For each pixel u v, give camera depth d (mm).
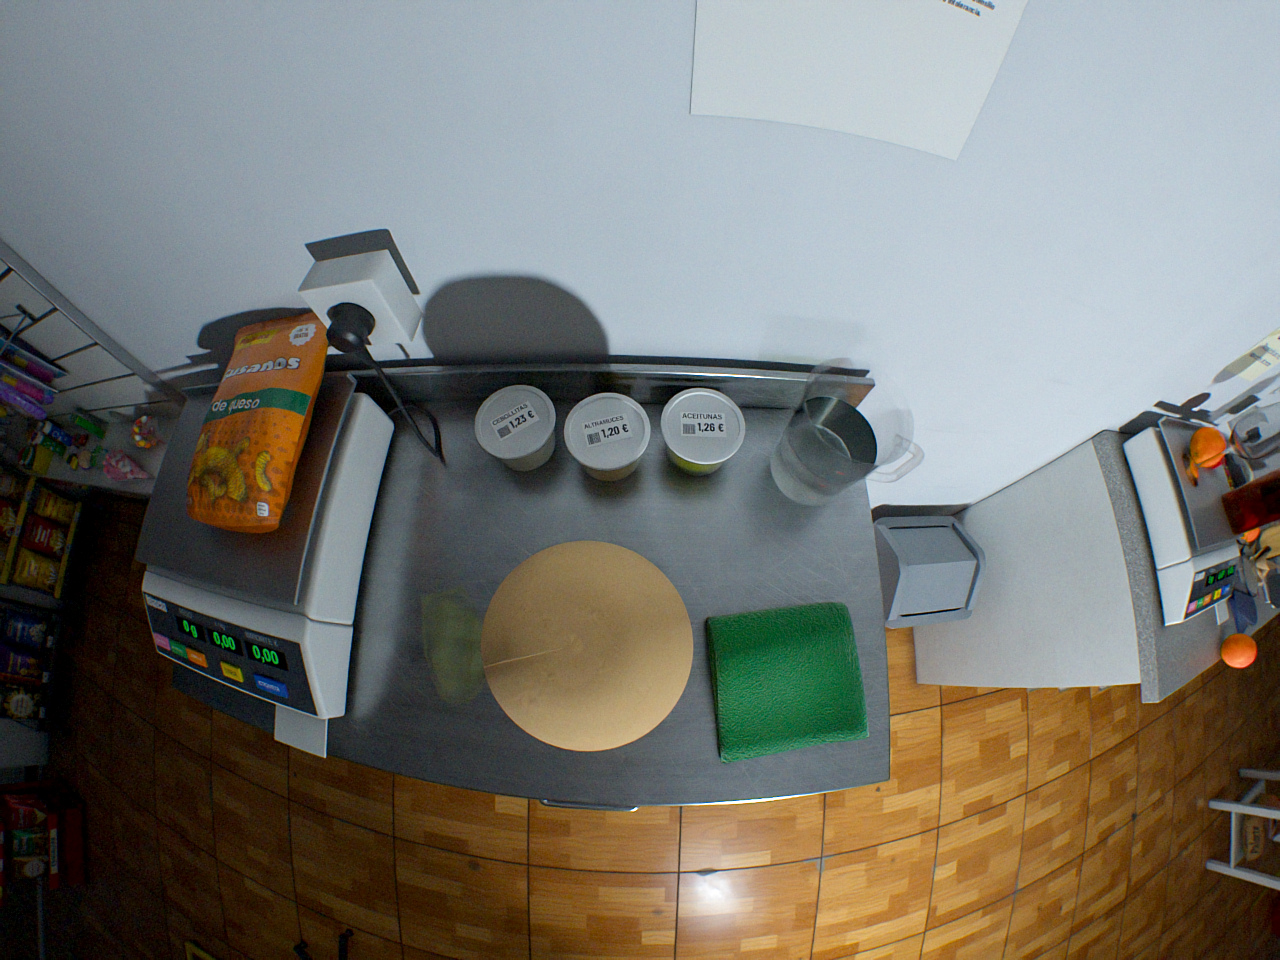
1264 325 205
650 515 483
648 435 454
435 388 510
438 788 1007
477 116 228
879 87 191
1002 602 833
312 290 286
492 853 931
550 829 975
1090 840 760
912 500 954
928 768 1016
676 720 393
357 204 281
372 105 205
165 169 186
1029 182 220
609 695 243
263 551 339
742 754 368
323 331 378
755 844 955
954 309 373
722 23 171
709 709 398
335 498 393
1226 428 469
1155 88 98
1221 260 178
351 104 200
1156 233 201
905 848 905
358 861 865
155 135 154
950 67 163
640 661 254
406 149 243
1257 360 262
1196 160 120
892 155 237
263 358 356
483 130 239
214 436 313
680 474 503
